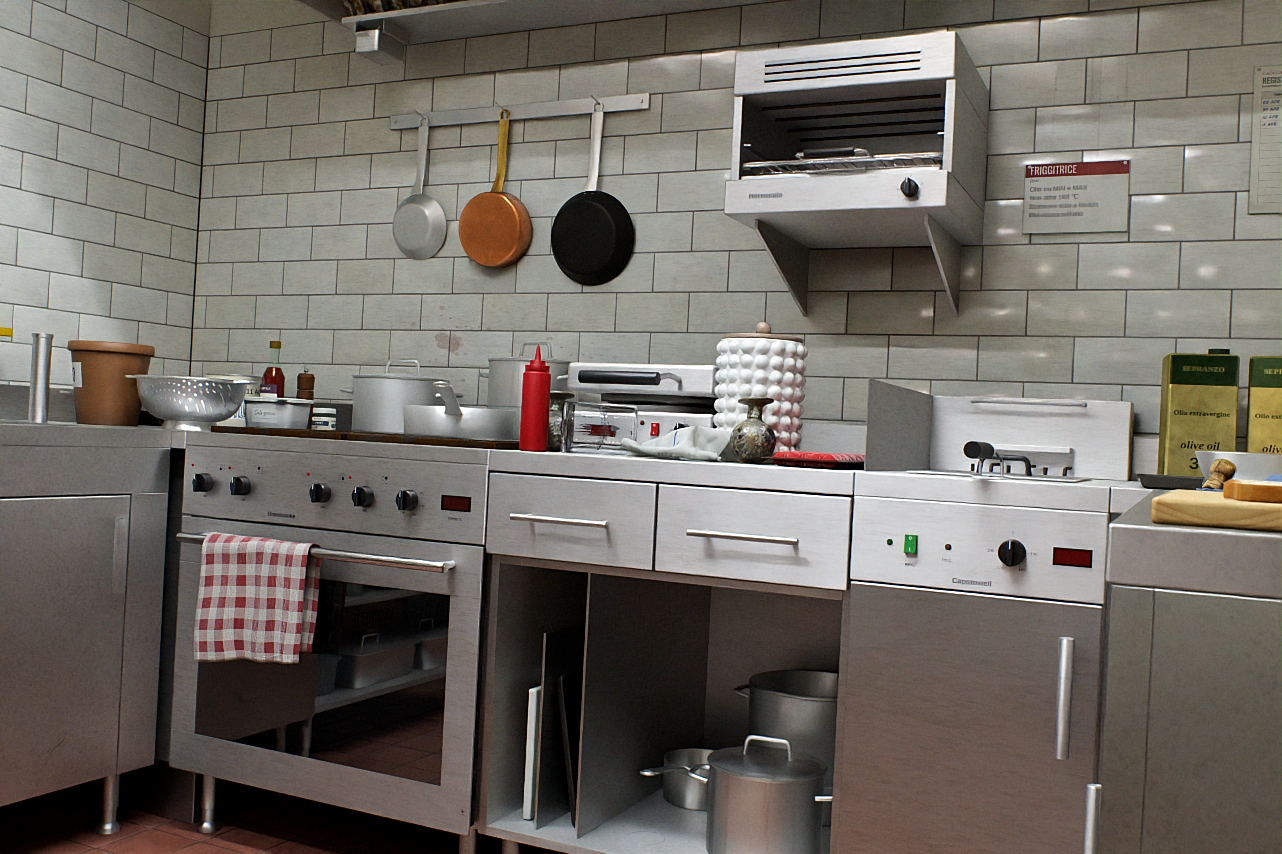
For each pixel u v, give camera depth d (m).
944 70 2.202
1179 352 2.385
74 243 3.162
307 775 2.406
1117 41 2.454
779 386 2.203
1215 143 2.370
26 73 3.009
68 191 3.138
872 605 1.919
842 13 2.711
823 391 2.703
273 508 2.466
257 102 3.467
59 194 3.113
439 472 2.290
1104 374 2.445
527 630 2.367
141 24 3.329
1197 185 2.380
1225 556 0.730
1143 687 0.748
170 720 2.614
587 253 2.910
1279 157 2.312
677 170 2.878
